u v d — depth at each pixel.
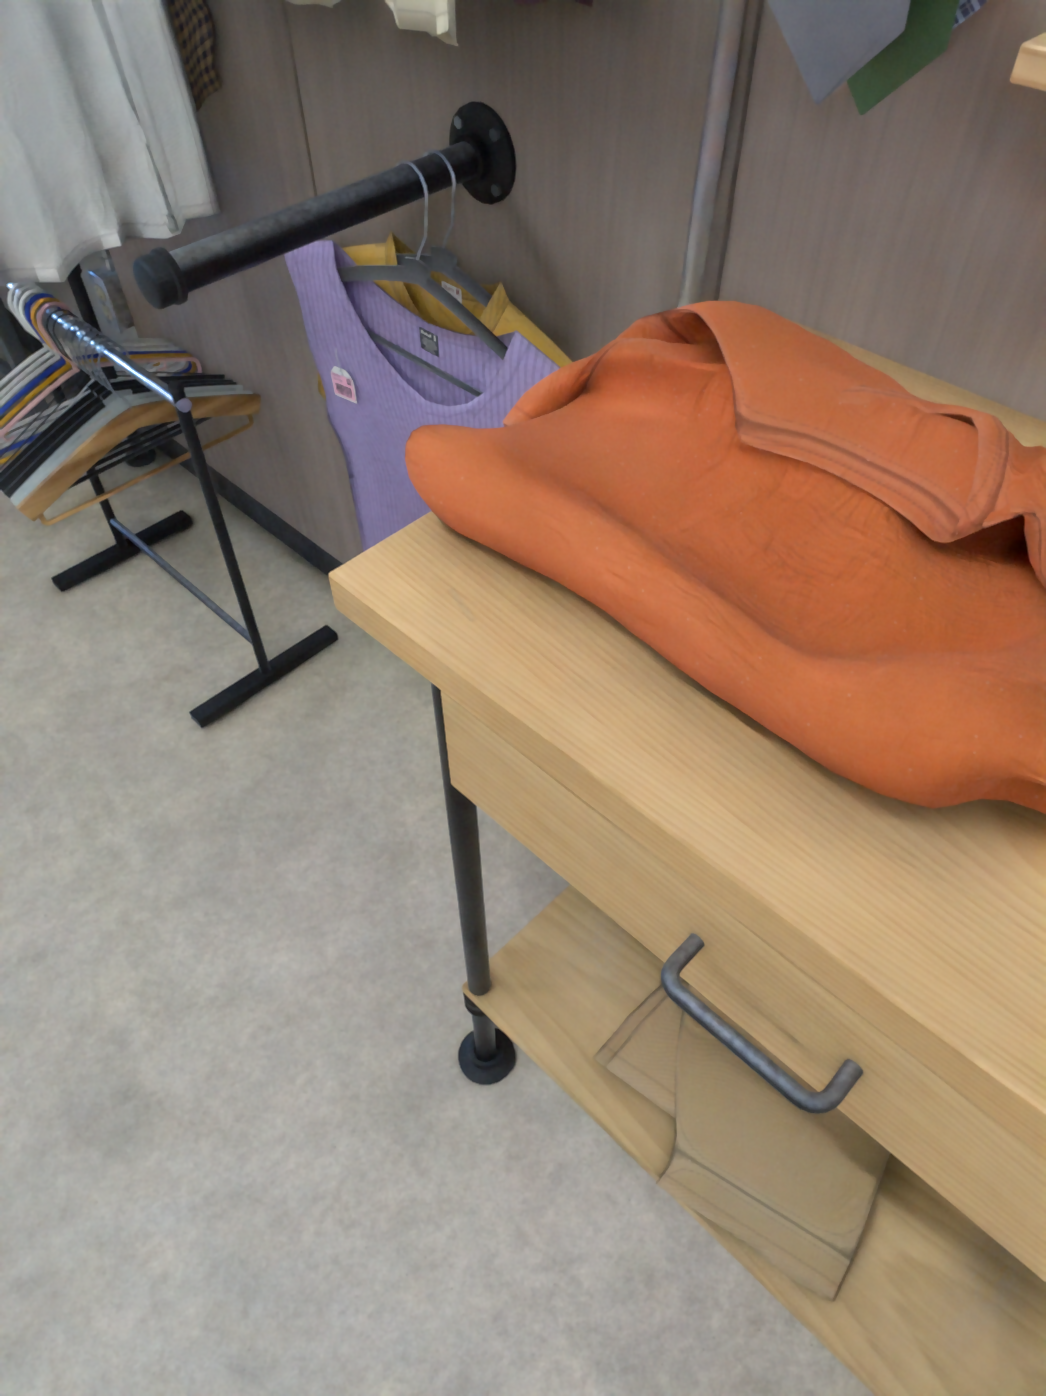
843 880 0.459
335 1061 1.264
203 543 1.965
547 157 0.907
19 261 1.074
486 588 0.597
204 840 1.493
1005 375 0.713
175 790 1.557
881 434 0.611
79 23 0.991
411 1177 1.170
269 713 1.662
